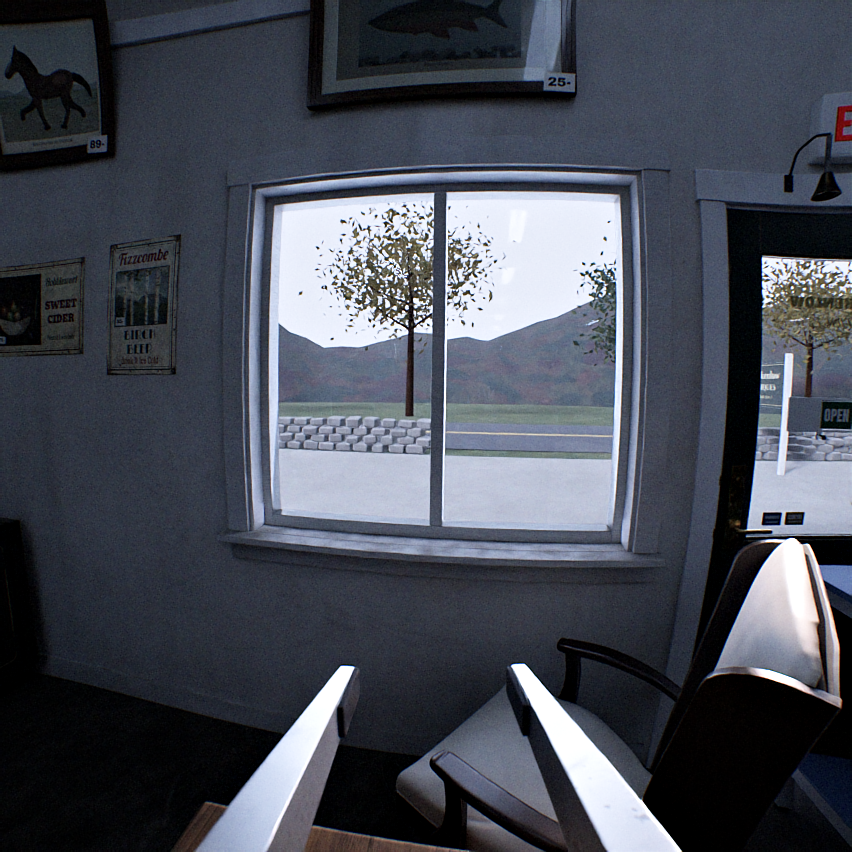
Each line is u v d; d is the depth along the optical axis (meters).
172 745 1.456
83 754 1.379
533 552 1.389
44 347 1.610
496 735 1.029
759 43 1.170
